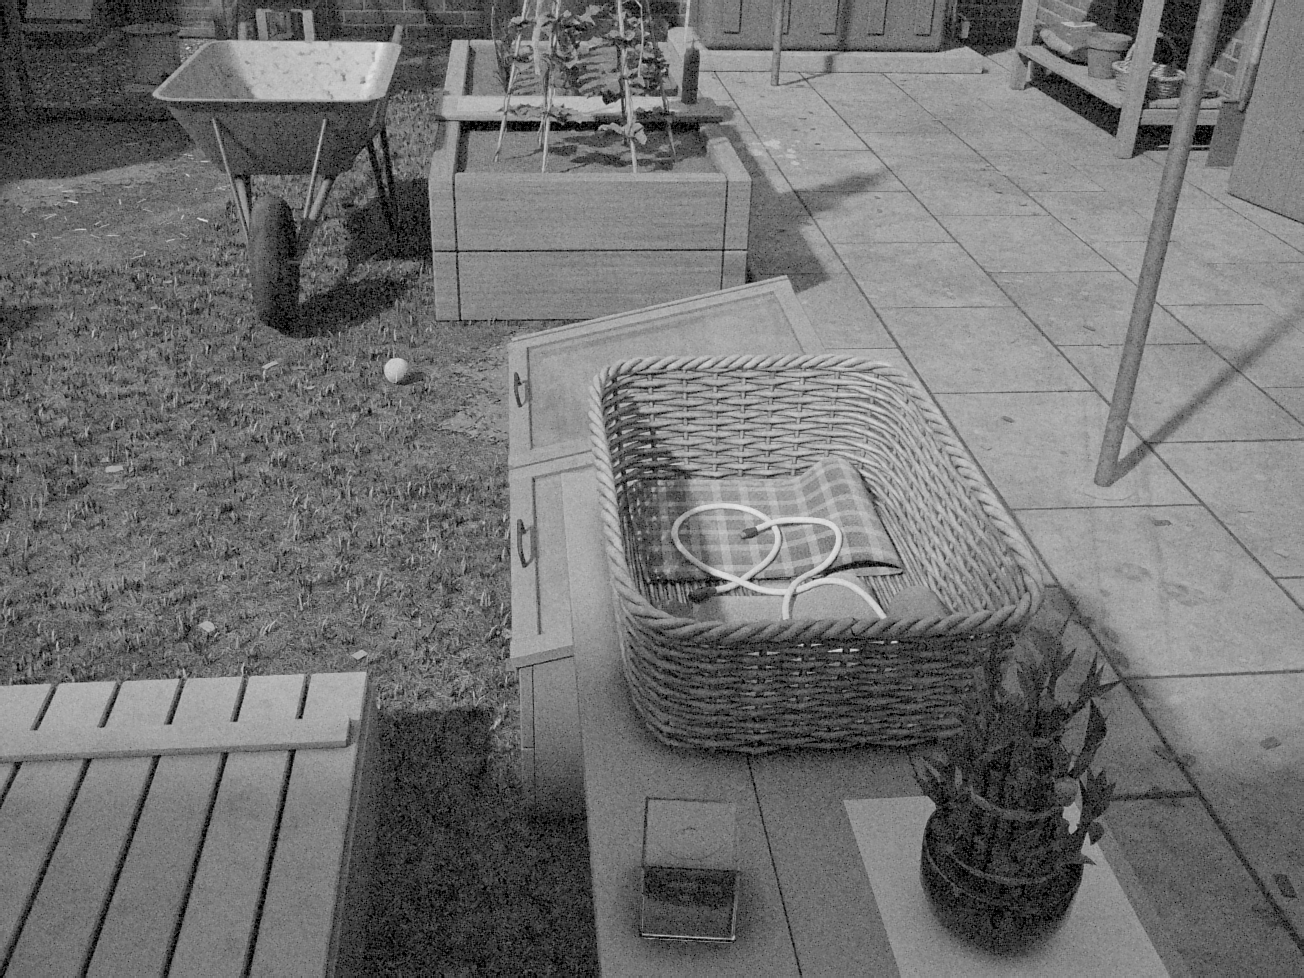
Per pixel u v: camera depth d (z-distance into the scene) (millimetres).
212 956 1483
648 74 4524
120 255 4140
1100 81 5868
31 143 5250
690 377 1606
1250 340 3799
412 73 6607
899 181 5152
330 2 7266
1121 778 2122
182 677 2272
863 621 1115
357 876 1717
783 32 6872
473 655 2359
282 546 2632
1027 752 924
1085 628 2494
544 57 3805
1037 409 3344
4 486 2830
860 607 1359
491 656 2358
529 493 2219
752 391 1627
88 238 4272
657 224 3655
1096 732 946
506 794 2046
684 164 3883
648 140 4092
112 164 5023
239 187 3708
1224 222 4802
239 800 1704
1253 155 4964
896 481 1588
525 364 2688
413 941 1787
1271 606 2576
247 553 2634
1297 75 4720
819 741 1215
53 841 1636
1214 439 3224
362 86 4240
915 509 1519
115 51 6851
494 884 1882
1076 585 2621
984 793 979
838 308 3924
